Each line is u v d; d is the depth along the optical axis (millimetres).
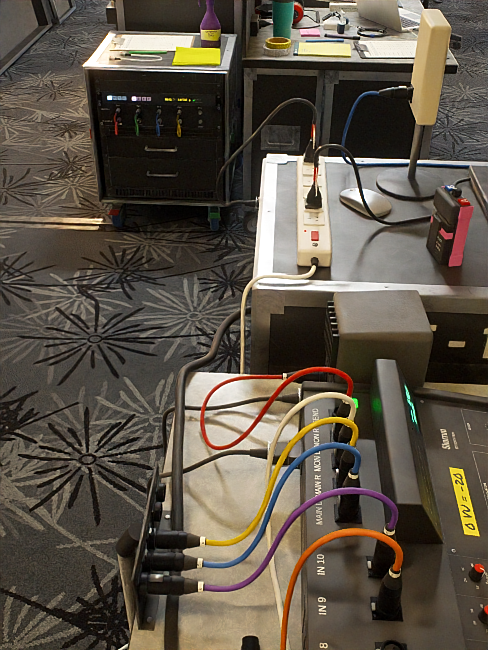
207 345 2459
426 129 2732
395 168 1557
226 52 2852
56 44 5371
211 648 803
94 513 1881
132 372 2340
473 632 715
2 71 4756
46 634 1609
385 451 836
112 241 3022
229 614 836
